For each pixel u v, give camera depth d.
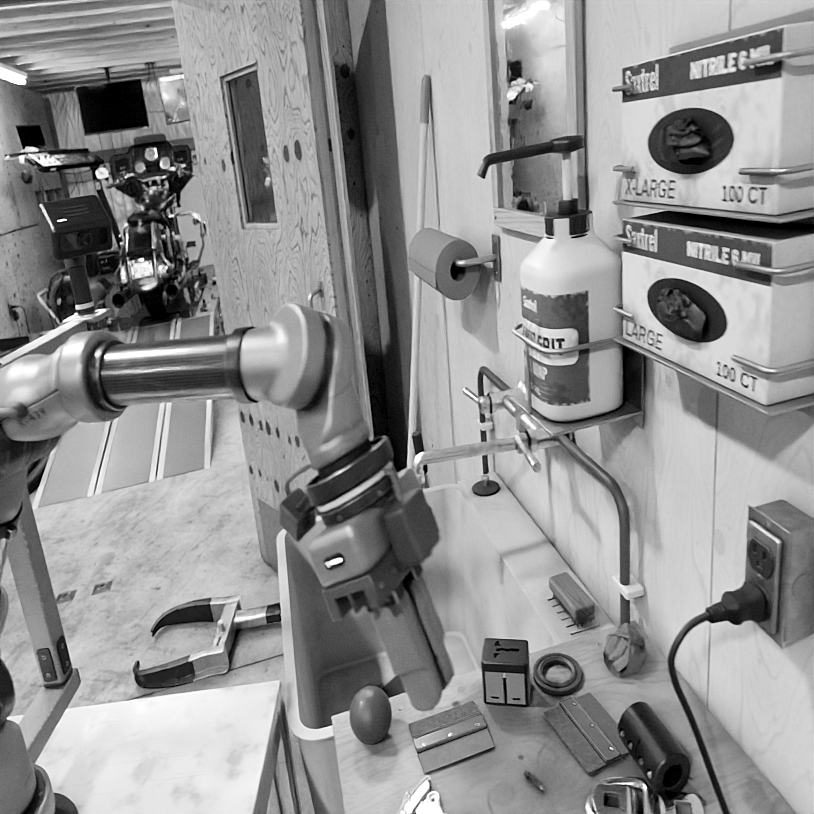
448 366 1.966
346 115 2.912
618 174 0.901
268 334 0.473
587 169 0.983
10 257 6.501
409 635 0.469
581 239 0.877
